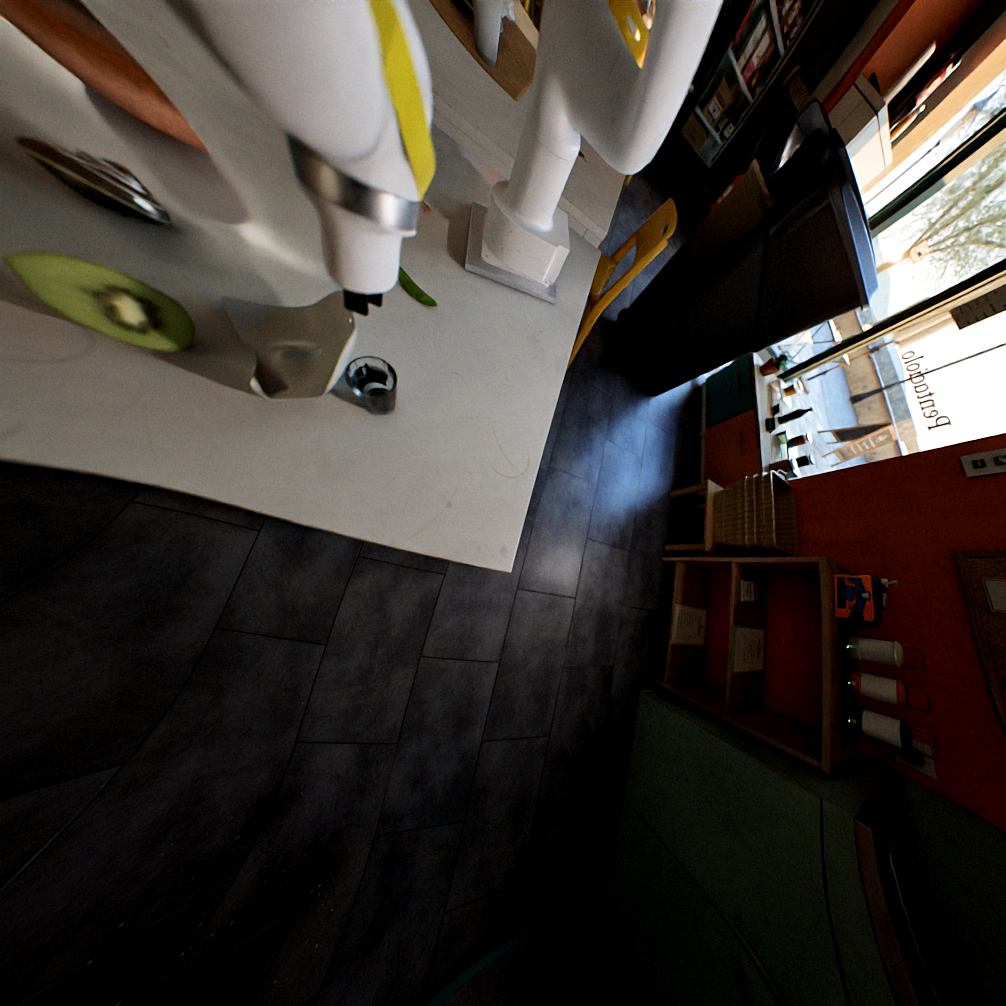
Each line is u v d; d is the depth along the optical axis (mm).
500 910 774
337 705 693
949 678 673
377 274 184
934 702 681
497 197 346
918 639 758
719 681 1312
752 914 569
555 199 348
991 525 692
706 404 1988
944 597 736
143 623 522
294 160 129
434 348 347
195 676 547
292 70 89
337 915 592
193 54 254
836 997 461
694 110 2437
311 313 262
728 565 1277
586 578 1245
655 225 910
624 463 1514
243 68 89
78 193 198
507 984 686
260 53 87
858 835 481
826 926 481
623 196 2188
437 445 328
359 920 609
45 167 188
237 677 586
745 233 838
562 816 962
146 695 509
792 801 595
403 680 801
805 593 1117
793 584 1172
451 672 881
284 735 611
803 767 686
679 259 1213
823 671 736
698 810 776
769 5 1938
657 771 958
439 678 858
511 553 354
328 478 261
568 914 855
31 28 193
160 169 222
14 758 455
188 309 213
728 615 1398
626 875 878
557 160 294
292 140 122
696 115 2467
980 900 556
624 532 1420
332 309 255
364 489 278
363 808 662
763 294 964
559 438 1309
